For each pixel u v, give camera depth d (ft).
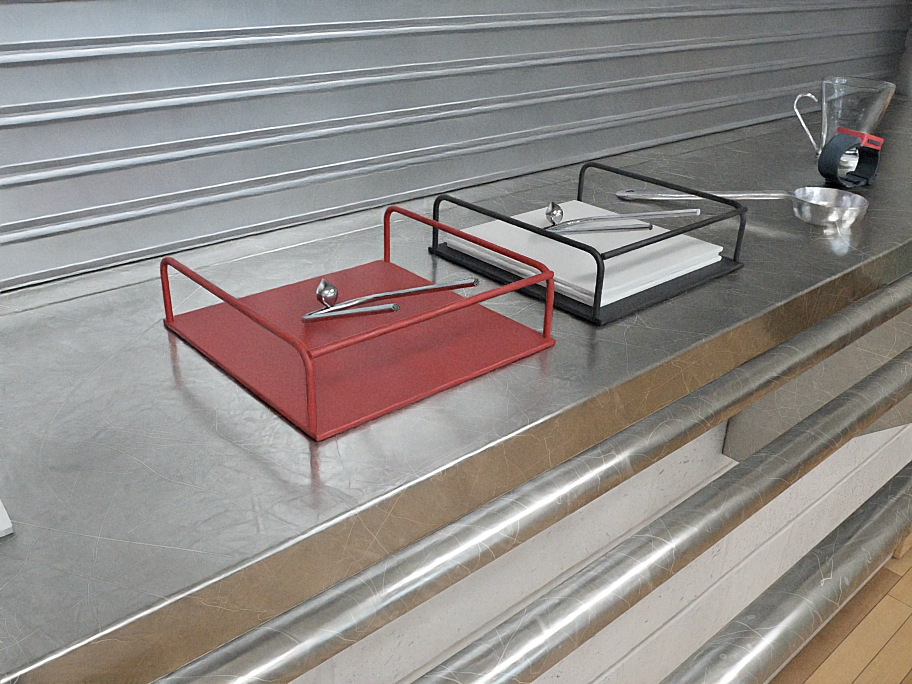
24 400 1.526
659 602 3.214
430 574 1.181
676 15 3.292
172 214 2.193
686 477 2.974
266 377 1.607
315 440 1.440
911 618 5.177
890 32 4.674
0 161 1.869
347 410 1.509
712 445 3.028
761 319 2.005
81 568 1.139
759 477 1.396
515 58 2.802
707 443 2.993
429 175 2.745
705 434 2.954
